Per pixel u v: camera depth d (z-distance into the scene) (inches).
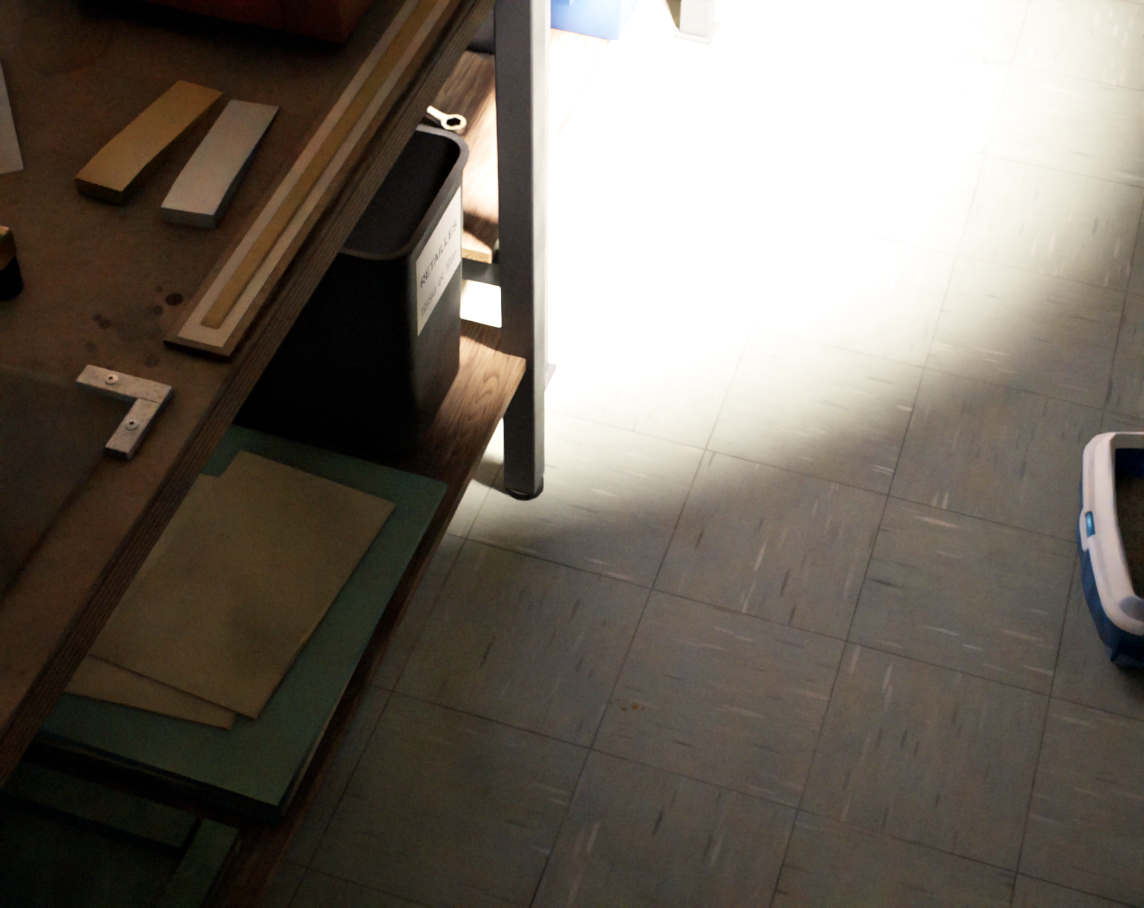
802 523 86.68
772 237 100.37
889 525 86.65
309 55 51.99
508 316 79.01
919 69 110.79
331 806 76.15
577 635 82.16
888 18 114.31
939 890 73.82
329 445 77.00
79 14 53.22
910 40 112.78
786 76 110.19
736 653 81.58
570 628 82.42
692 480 88.43
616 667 81.01
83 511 40.58
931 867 74.51
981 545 85.89
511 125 71.42
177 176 48.35
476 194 89.22
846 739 78.60
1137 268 98.96
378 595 70.23
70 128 49.67
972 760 77.95
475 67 96.12
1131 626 78.20
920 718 79.36
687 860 74.62
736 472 88.81
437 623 82.53
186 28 52.81
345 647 68.57
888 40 112.75
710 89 109.25
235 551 71.31
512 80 69.83
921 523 86.75
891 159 105.00
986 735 78.81
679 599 83.58
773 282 97.93
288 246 46.17
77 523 40.35
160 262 46.09
